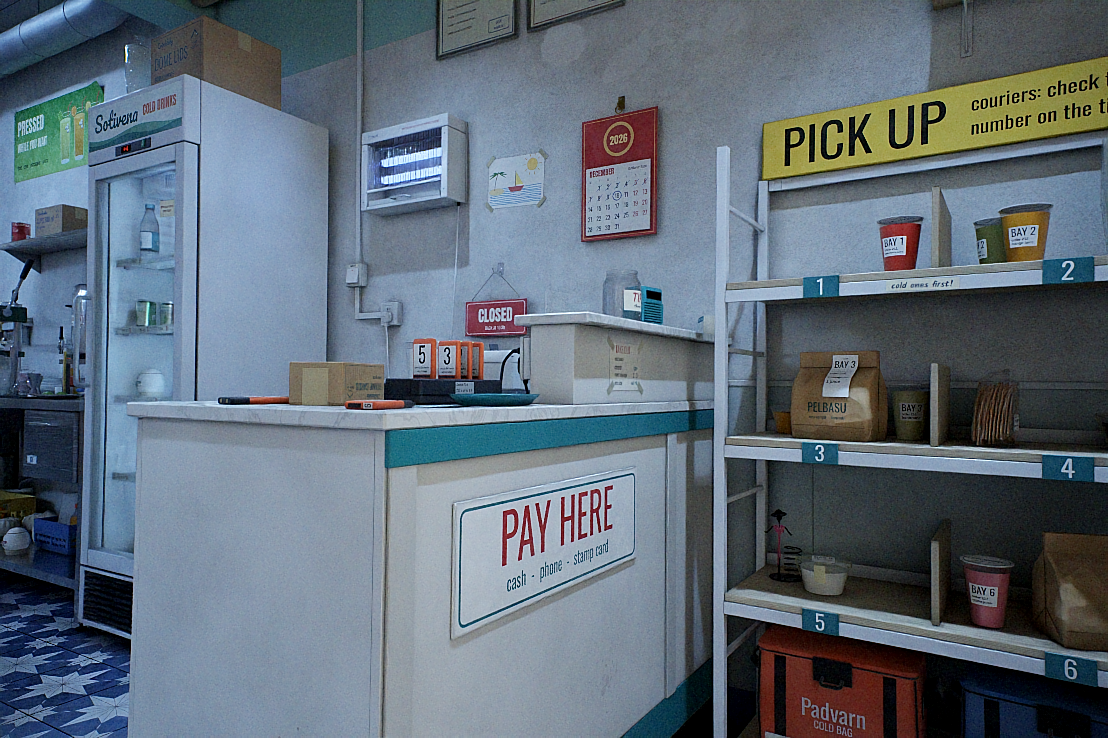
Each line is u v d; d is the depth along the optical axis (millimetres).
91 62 3996
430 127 2547
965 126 1736
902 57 1850
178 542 1210
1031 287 1620
